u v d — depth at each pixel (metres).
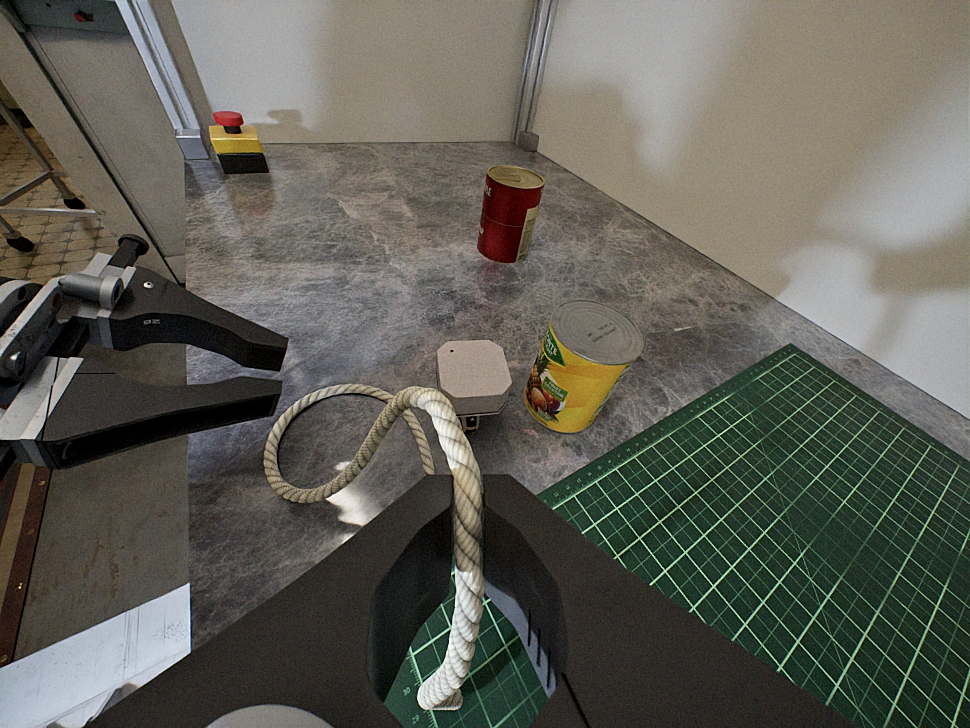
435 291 0.441
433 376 0.345
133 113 1.140
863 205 0.443
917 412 0.413
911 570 0.276
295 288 0.407
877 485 0.328
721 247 0.601
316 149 0.712
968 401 0.414
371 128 0.767
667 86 0.603
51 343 0.165
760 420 0.365
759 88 0.498
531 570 0.073
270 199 0.543
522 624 0.078
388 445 0.288
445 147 0.839
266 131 0.682
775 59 0.475
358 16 0.634
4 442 0.126
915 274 0.422
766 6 0.468
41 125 1.050
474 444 0.300
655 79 0.616
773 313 0.523
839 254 0.475
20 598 0.775
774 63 0.477
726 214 0.580
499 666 0.201
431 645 0.203
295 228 0.496
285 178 0.601
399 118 0.781
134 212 1.310
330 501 0.252
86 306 0.166
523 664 0.203
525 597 0.076
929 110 0.380
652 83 0.623
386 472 0.272
